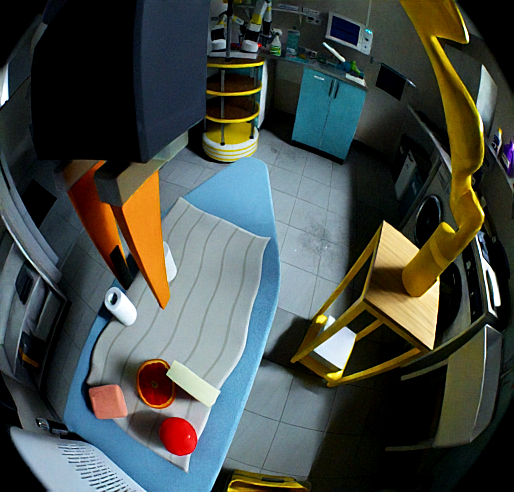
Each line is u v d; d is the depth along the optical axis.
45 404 0.595
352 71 1.813
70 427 0.204
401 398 1.006
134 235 0.081
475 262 0.624
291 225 1.708
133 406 0.300
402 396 1.013
